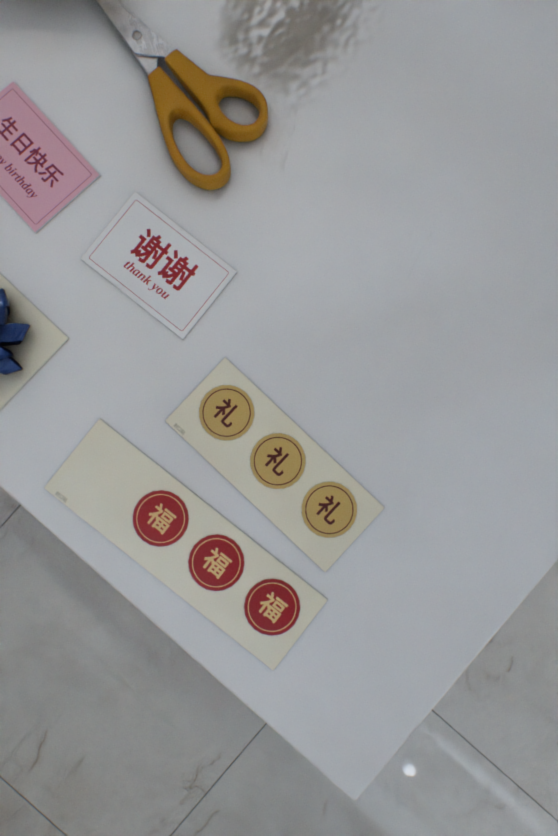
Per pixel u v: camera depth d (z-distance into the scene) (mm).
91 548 326
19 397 328
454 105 339
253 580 325
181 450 328
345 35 339
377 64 339
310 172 336
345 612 326
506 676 1178
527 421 332
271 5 339
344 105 338
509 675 1179
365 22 340
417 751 1170
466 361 333
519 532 330
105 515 325
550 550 330
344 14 339
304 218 335
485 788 1169
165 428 329
